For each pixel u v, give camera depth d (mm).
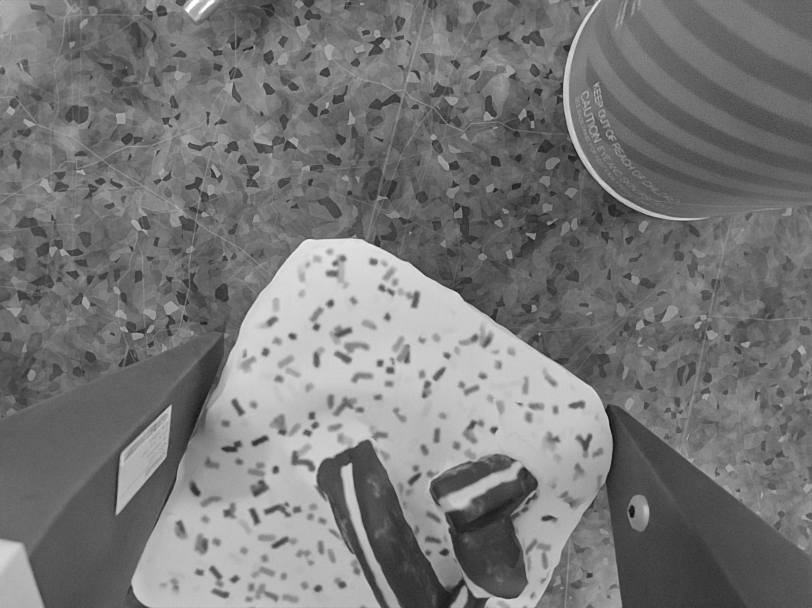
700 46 90
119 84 136
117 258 138
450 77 142
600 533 154
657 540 91
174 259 139
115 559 82
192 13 118
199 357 105
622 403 151
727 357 153
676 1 94
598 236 148
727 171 103
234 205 140
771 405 155
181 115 137
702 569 78
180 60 136
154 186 138
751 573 74
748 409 155
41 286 137
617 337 150
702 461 155
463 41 141
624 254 149
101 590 79
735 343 153
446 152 143
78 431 77
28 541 60
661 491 92
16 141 135
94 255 138
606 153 132
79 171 136
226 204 139
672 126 105
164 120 137
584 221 147
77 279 138
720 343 153
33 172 135
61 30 134
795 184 95
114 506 78
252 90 138
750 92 84
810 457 157
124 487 79
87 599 75
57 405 82
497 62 142
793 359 155
